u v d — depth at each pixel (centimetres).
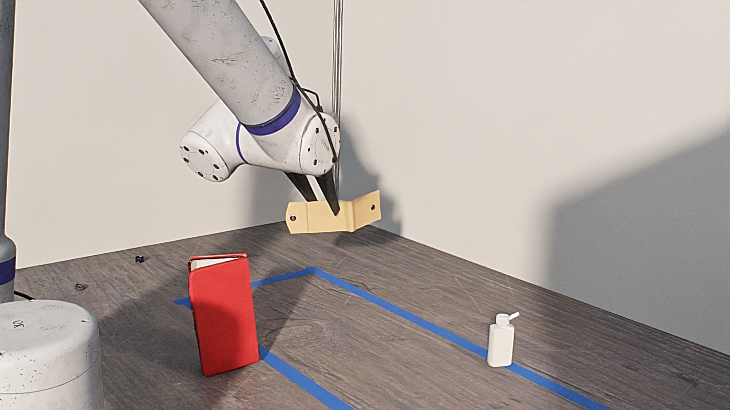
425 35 189.9
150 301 155.7
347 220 149.9
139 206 188.4
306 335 141.8
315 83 216.0
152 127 186.2
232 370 127.0
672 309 147.1
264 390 120.7
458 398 120.2
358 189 220.2
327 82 218.7
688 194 141.3
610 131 152.4
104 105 177.1
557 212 165.4
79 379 74.1
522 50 166.8
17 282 163.8
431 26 187.8
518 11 166.2
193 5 87.8
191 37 91.0
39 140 169.1
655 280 149.1
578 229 161.7
